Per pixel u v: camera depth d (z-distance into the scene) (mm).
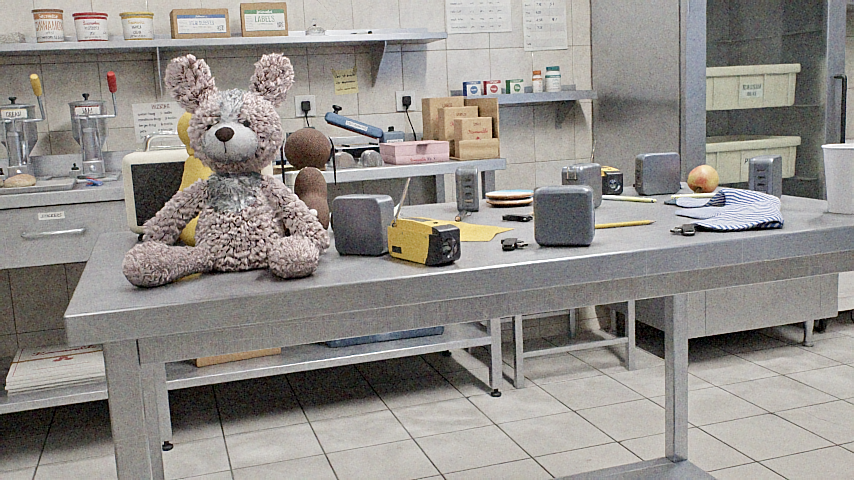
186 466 2719
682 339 1982
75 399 2738
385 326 1138
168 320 1008
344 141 3530
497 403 3137
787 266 1326
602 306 4041
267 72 1187
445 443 2797
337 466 2662
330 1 3458
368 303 1080
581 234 1228
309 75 3473
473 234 1379
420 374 3513
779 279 1325
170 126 3335
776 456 2576
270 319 1045
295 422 3052
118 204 2677
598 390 3219
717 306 3341
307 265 1103
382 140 3408
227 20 3137
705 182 1705
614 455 2641
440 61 3633
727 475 2467
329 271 1146
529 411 3044
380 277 1090
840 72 3364
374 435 2894
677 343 1979
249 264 1175
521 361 3264
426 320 1155
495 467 2598
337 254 1272
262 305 1040
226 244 1167
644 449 2673
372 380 3467
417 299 1100
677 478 1938
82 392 2752
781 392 3103
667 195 1767
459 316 1169
